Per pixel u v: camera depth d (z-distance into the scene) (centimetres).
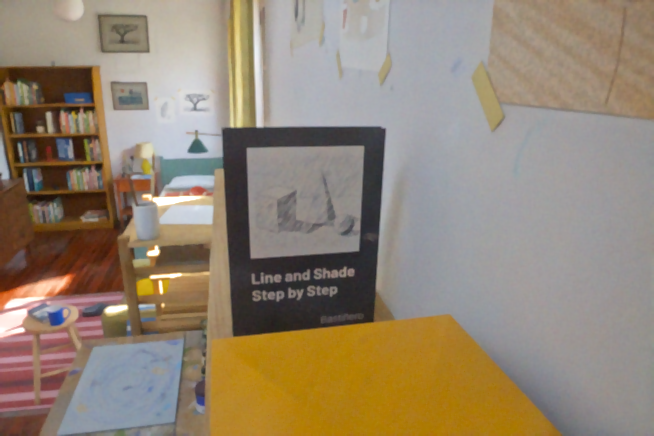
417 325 34.3
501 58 32.1
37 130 470.9
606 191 23.8
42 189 495.9
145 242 149.3
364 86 64.1
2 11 445.7
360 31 64.1
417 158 47.8
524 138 30.4
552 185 27.9
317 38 92.8
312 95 101.0
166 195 477.9
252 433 23.5
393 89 53.3
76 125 474.8
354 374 28.5
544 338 29.3
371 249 50.9
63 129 472.9
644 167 21.4
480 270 36.8
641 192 21.6
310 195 47.1
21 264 412.6
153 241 150.0
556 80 26.8
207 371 45.1
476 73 35.4
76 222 504.6
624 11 21.6
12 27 452.8
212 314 55.8
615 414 23.6
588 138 24.8
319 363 29.5
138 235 150.2
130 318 156.7
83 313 326.0
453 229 40.9
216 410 25.1
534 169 29.5
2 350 283.3
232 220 46.0
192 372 136.1
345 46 72.1
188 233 158.1
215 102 527.7
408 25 48.0
